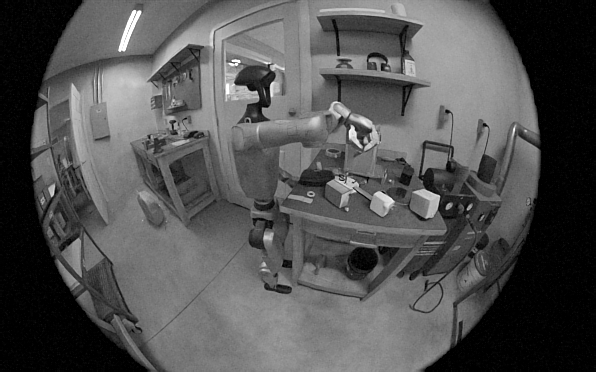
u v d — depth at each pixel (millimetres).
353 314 522
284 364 217
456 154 591
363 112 856
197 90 1384
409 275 653
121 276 424
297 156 1170
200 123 1559
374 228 369
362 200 482
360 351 223
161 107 1972
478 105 372
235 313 570
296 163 1195
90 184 729
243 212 1626
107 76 989
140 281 514
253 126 341
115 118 1401
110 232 794
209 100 1380
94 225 696
